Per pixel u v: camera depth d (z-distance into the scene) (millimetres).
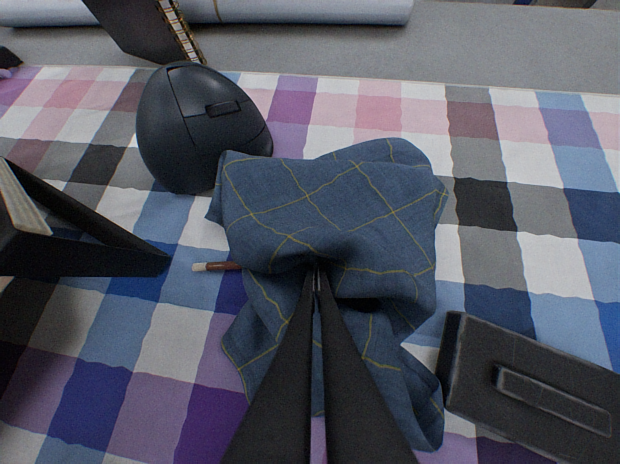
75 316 161
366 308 139
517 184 182
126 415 138
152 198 194
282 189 167
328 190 170
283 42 264
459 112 212
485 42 247
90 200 197
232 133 163
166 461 129
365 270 108
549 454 106
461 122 207
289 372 56
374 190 162
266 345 145
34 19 283
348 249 110
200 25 285
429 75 232
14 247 75
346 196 167
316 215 158
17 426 138
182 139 151
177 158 159
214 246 175
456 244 167
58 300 166
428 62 239
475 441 126
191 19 269
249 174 159
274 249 111
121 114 233
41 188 195
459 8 272
